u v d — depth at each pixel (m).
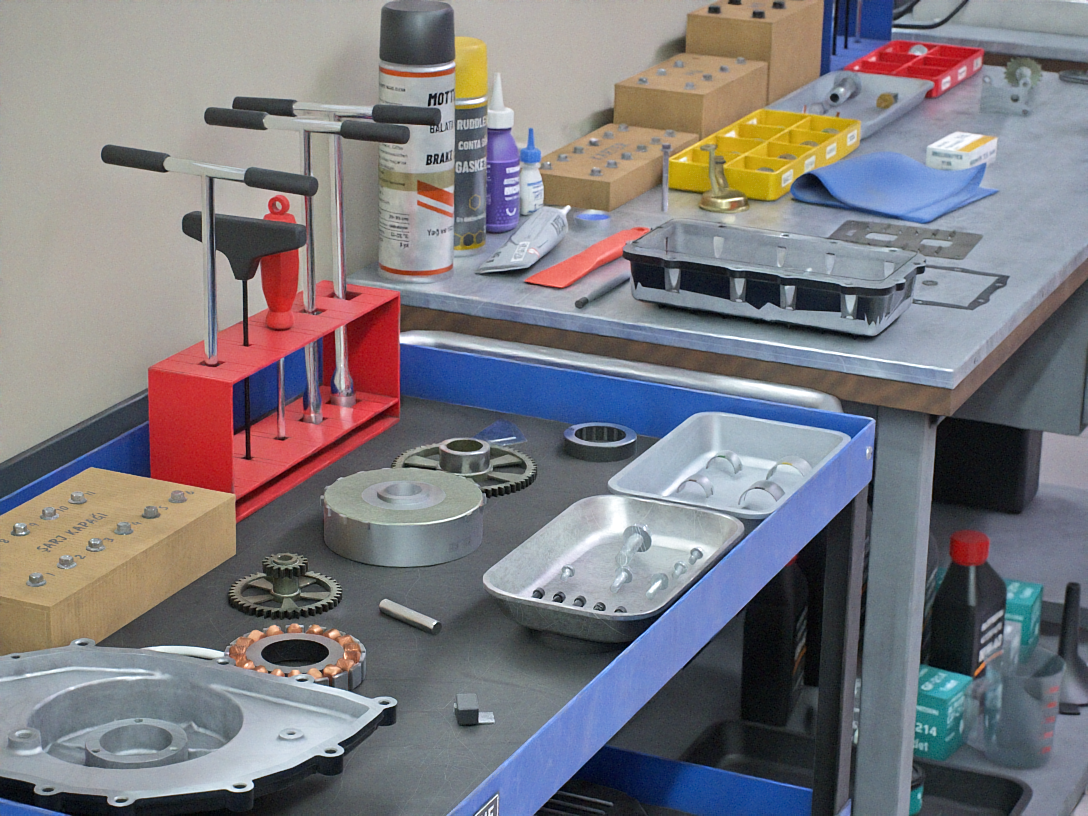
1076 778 3.031
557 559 1.854
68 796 1.448
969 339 2.202
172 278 2.111
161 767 1.504
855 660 2.128
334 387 2.147
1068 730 3.149
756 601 3.101
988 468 3.807
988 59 3.340
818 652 3.229
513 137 2.659
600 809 2.161
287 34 2.218
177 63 2.070
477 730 1.636
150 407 1.951
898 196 2.627
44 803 1.446
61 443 1.992
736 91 2.840
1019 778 3.028
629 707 1.661
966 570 3.110
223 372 1.935
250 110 2.124
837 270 2.287
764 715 3.139
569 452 2.106
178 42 2.066
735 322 2.234
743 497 2.004
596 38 2.812
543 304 2.272
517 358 2.257
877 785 2.292
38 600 1.698
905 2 3.539
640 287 2.254
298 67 2.243
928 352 2.166
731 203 2.573
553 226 2.416
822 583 3.200
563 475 2.065
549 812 2.236
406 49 2.260
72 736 1.607
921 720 3.061
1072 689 3.215
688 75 2.841
